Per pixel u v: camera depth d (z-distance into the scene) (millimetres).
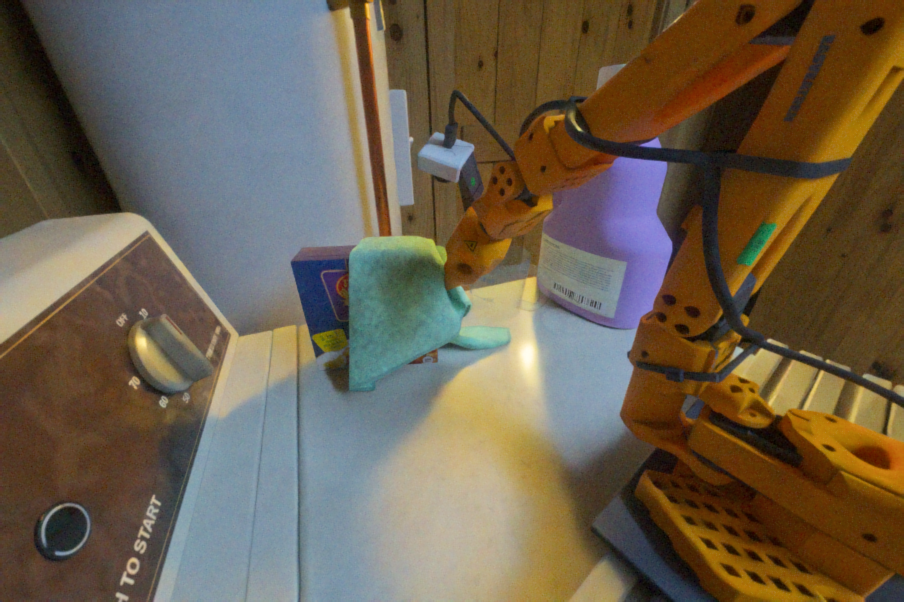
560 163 188
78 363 202
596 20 1159
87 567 161
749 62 146
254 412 319
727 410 167
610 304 416
